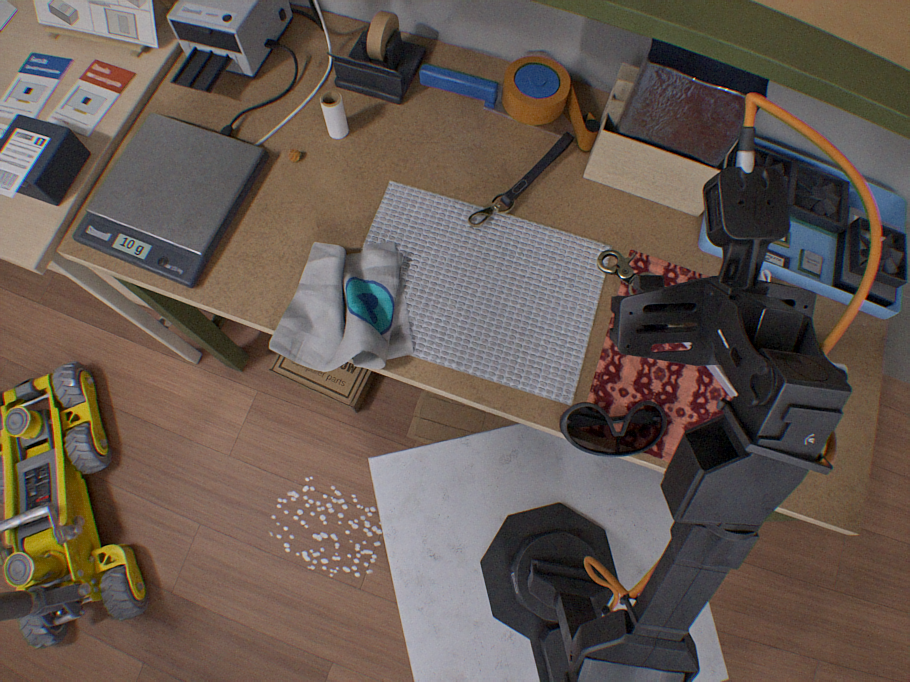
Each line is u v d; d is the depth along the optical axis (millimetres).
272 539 1467
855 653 1405
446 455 947
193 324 1245
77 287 1656
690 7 449
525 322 850
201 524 1472
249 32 893
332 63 984
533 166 930
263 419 1558
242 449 1533
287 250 875
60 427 1408
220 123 942
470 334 841
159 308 1123
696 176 825
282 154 926
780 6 447
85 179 907
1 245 869
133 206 858
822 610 1440
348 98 961
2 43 1000
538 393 818
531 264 879
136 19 944
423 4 943
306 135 937
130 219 852
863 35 434
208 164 882
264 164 907
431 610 876
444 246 880
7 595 1059
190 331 1250
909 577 1465
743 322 345
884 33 423
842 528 773
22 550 1257
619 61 917
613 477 943
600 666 456
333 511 1493
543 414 812
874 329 865
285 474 1517
